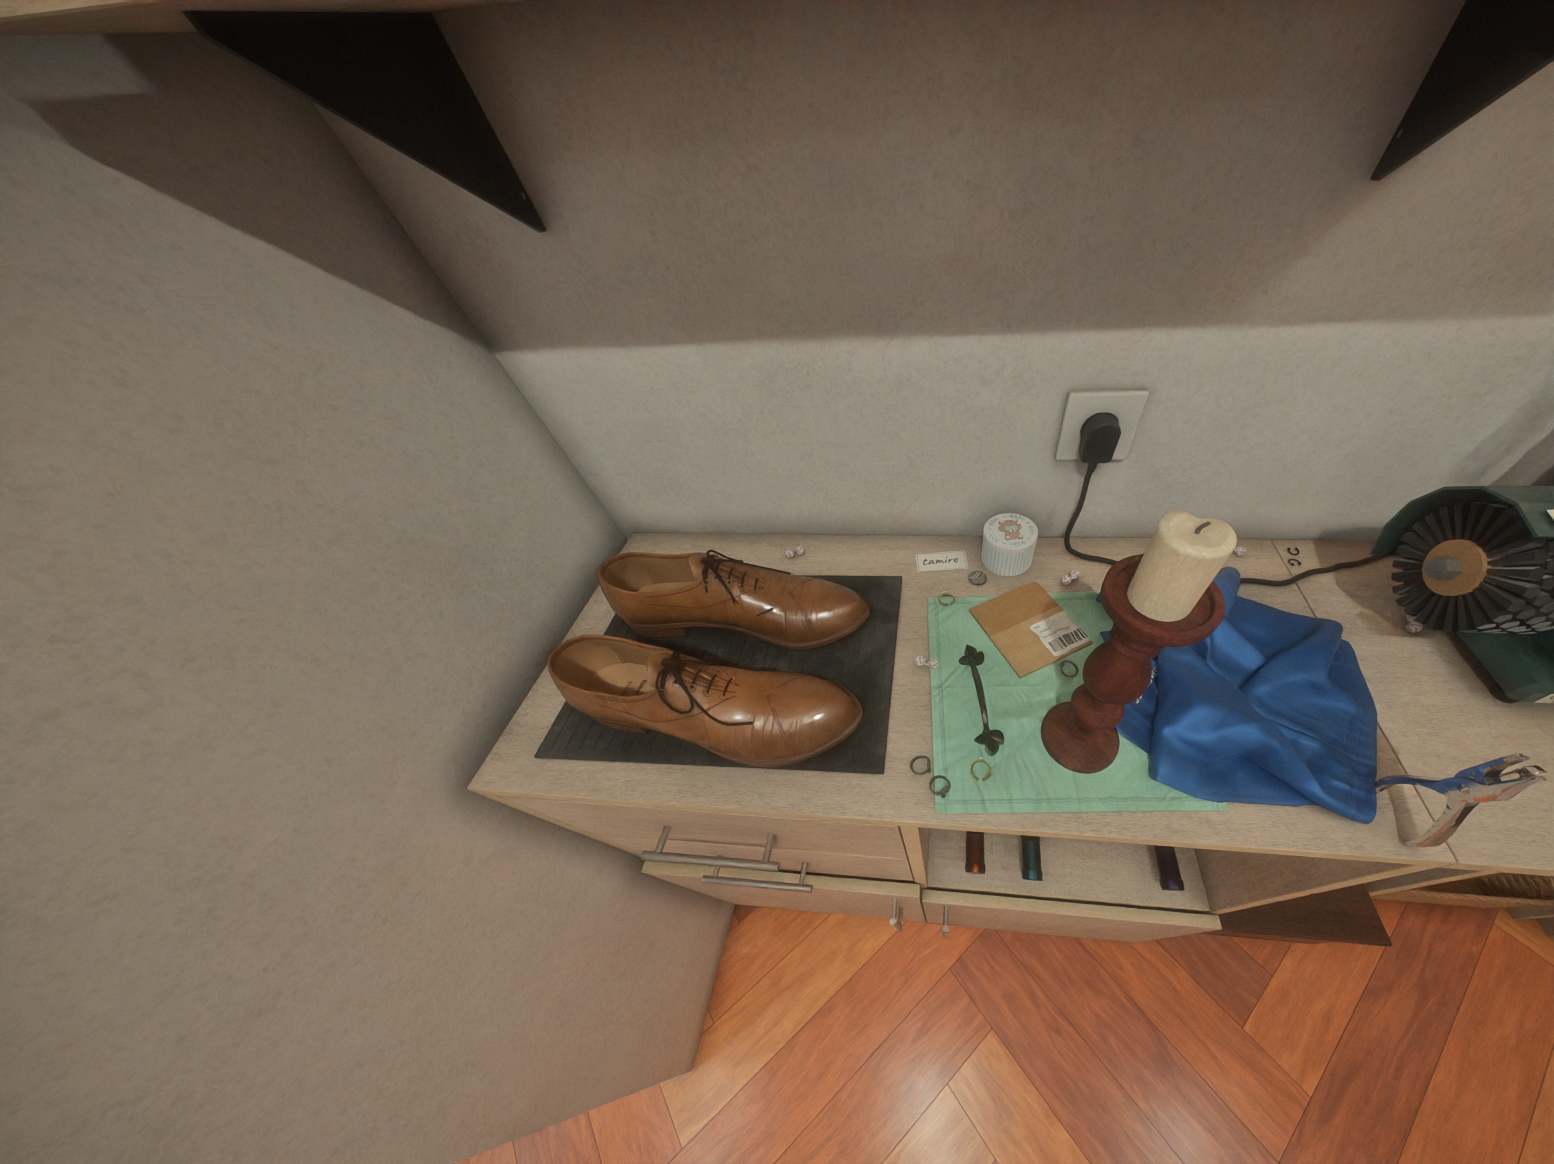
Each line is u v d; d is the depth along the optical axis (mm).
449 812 489
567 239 430
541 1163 916
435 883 478
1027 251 408
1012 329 458
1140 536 650
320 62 273
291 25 260
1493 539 399
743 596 538
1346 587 574
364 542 412
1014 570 611
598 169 389
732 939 1125
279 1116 369
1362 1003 983
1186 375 478
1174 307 432
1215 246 394
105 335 284
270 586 356
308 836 381
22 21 211
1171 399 498
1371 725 464
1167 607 277
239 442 338
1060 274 419
